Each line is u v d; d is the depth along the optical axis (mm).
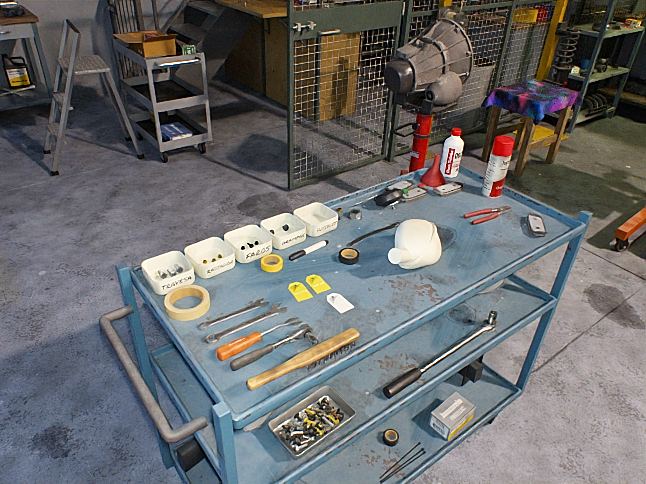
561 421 2076
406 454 1756
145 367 1429
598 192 3790
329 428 1269
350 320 1186
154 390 1493
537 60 4799
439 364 1482
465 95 4507
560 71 4350
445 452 1756
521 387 1985
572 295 2761
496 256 1427
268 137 4422
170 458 1687
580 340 2473
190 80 4793
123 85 3988
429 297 1266
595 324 2573
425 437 1817
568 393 2198
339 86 4718
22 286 2649
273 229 1491
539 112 3593
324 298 1248
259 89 5378
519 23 4460
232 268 1334
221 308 1203
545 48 4375
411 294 1273
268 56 5038
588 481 1862
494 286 1756
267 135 4458
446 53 2784
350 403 1355
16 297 2577
